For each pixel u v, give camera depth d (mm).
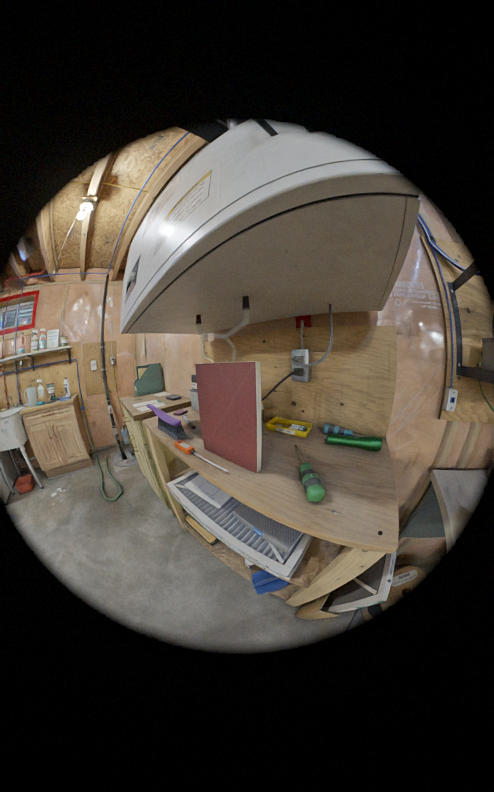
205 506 502
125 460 1485
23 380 661
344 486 233
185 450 395
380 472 233
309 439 444
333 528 152
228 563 471
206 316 458
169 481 680
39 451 650
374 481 216
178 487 607
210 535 620
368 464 273
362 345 385
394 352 318
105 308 1517
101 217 517
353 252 120
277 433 506
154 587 291
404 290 258
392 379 334
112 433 1767
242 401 310
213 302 340
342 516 168
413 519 199
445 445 198
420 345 268
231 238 128
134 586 247
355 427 431
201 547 643
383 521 123
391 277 139
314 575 209
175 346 1138
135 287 299
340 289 237
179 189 143
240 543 338
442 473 167
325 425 461
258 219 97
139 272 277
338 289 239
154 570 406
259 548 318
